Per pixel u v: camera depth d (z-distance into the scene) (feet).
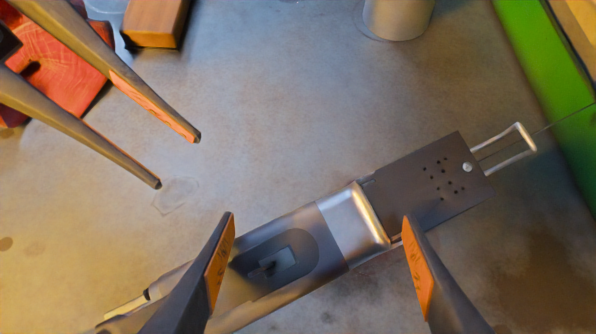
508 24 1.461
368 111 1.332
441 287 0.448
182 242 1.131
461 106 1.337
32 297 1.067
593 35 1.006
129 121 1.327
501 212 1.160
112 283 1.081
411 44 1.469
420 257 0.513
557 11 1.283
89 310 1.049
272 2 1.582
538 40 1.307
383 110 1.333
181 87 1.390
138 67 1.435
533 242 1.118
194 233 1.143
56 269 1.101
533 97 1.350
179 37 1.475
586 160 1.150
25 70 1.420
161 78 1.410
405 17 1.388
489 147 1.262
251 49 1.468
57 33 0.628
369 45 1.469
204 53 1.462
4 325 1.035
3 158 1.267
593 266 1.084
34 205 1.191
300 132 1.297
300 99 1.359
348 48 1.464
